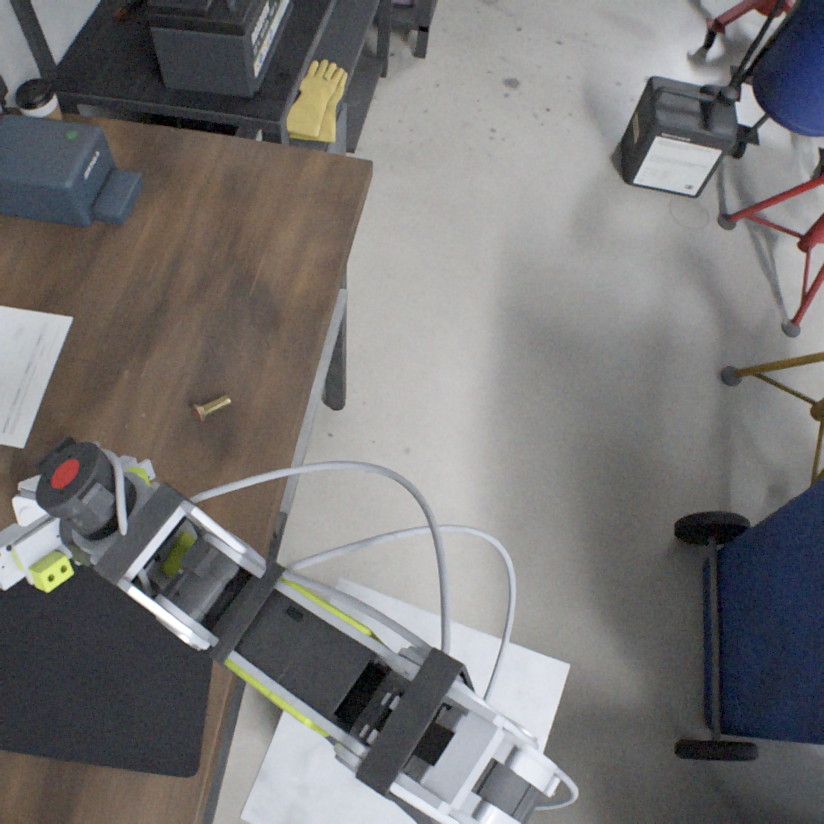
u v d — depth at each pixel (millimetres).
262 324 1020
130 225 1070
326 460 1901
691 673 1758
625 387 2060
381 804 776
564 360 2077
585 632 1780
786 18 2084
